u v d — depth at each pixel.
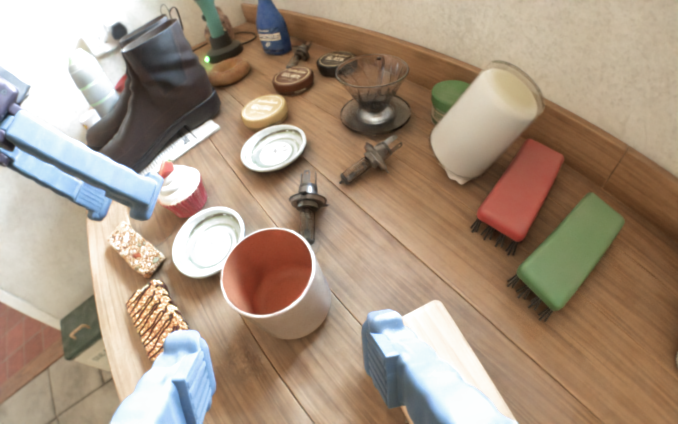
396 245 0.319
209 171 0.437
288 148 0.427
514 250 0.284
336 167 0.403
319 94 0.527
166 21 0.412
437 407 0.071
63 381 1.028
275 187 0.395
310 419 0.221
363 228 0.338
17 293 0.824
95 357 0.957
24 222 0.751
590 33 0.244
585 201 0.269
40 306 0.928
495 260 0.289
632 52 0.216
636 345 0.201
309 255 0.267
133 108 0.419
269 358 0.259
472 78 0.404
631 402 0.172
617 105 0.263
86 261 1.012
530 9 0.284
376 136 0.432
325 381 0.241
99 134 0.492
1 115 0.117
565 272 0.228
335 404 0.227
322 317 0.259
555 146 0.352
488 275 0.281
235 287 0.250
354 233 0.335
